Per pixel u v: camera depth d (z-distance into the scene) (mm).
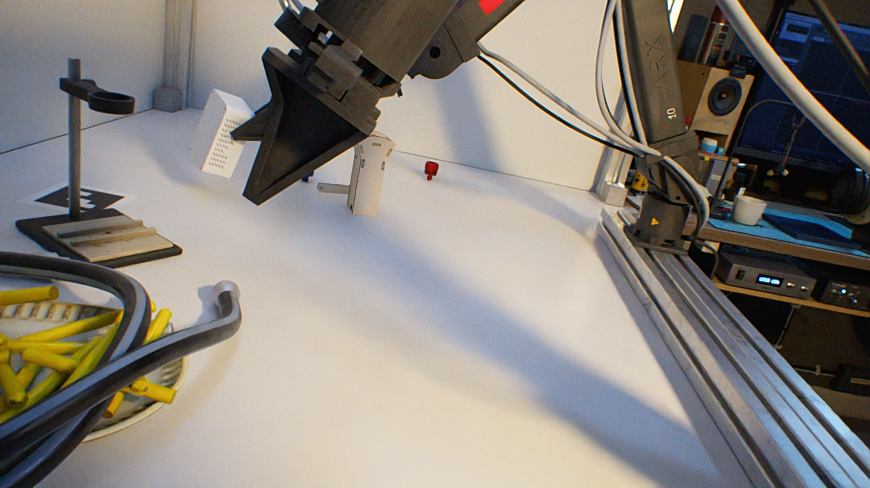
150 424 400
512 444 455
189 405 424
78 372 360
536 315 669
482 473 420
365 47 312
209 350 488
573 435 481
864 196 1397
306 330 545
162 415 410
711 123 1665
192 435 399
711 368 562
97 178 782
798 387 544
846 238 1474
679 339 645
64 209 677
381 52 316
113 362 347
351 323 572
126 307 411
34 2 801
